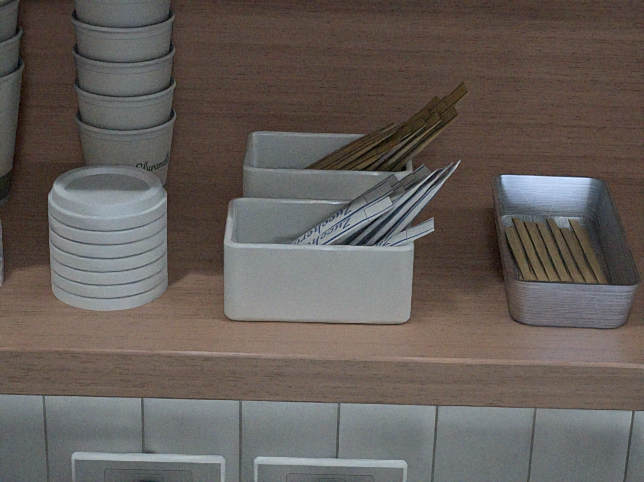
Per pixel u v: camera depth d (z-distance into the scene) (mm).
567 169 1059
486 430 1159
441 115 942
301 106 1041
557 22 1016
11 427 1160
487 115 1043
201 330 837
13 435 1163
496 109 1041
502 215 983
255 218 890
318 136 986
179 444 1165
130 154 950
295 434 1161
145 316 850
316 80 1033
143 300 862
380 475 1166
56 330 832
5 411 1154
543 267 909
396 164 945
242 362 816
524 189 980
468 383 821
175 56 1027
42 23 1018
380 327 846
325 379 820
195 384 822
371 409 1152
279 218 890
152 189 855
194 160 1058
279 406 1151
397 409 1151
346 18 1015
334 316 845
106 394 824
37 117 1045
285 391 823
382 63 1028
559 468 1173
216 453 1168
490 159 1056
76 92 957
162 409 1153
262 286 837
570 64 1028
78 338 825
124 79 929
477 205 1008
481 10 1012
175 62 1028
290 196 934
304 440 1163
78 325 838
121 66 923
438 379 820
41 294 872
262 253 828
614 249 908
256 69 1030
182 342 824
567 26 1017
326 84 1034
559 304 842
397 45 1023
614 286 834
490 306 873
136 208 839
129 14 913
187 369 818
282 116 1044
